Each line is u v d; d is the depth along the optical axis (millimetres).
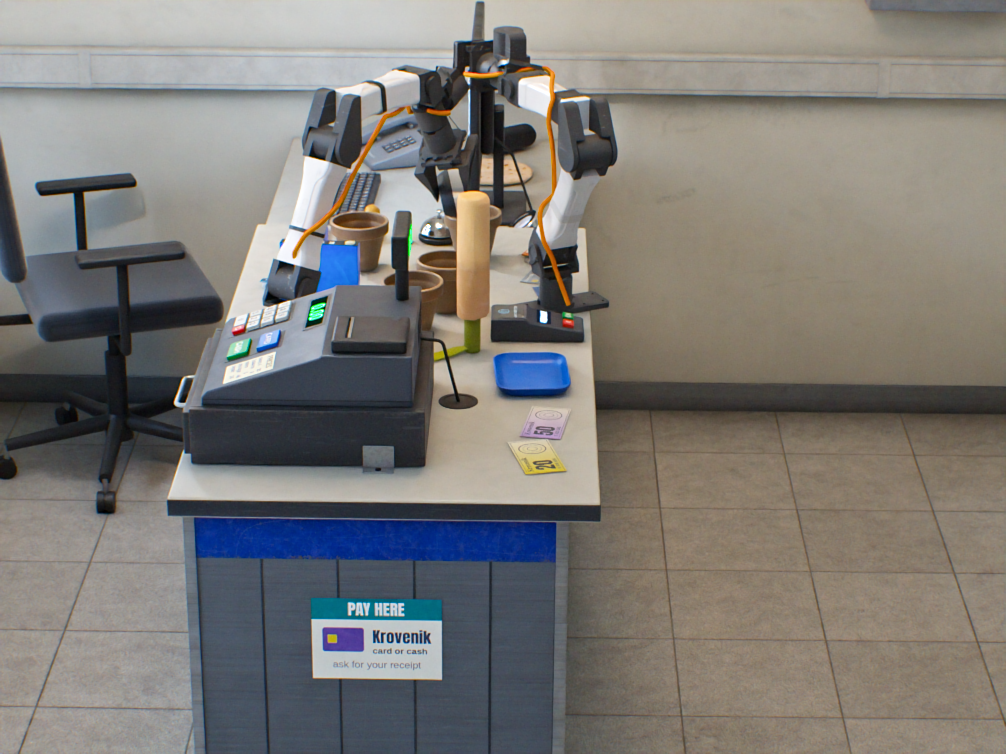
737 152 6230
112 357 6029
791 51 6125
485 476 3920
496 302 4650
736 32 6107
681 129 6208
